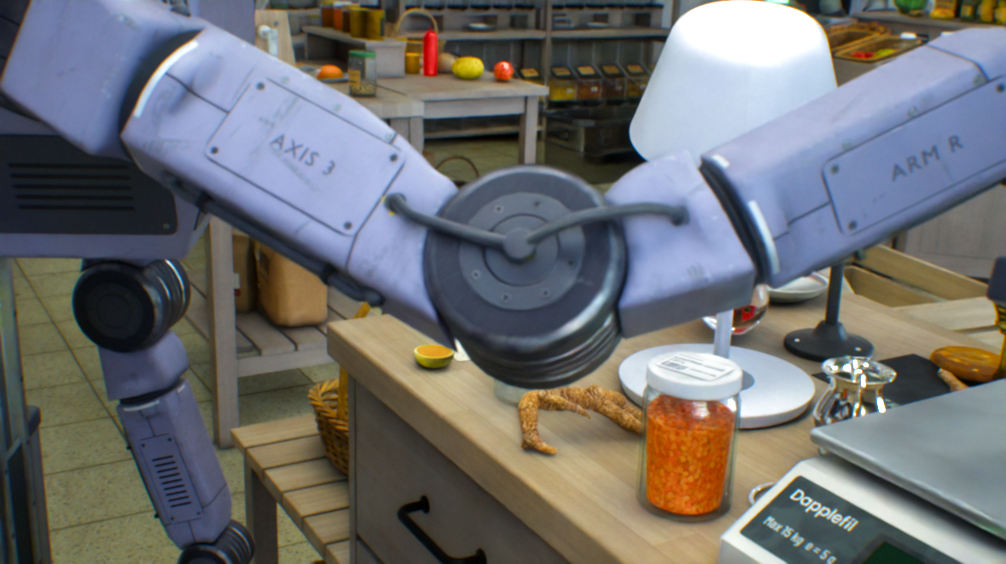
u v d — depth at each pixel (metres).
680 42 1.019
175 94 0.622
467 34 7.243
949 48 0.591
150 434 1.256
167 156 0.621
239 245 3.377
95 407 3.382
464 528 1.130
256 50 0.634
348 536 1.519
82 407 3.380
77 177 0.819
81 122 0.633
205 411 3.380
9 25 0.649
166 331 1.267
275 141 0.612
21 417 1.034
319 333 3.265
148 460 1.266
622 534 0.891
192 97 0.628
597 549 0.885
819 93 1.008
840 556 0.762
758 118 0.994
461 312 0.561
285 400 3.475
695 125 1.012
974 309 1.974
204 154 0.617
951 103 0.567
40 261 4.755
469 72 4.605
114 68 0.623
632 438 1.058
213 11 0.834
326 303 3.321
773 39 1.004
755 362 1.202
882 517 0.772
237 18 0.950
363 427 1.328
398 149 0.602
